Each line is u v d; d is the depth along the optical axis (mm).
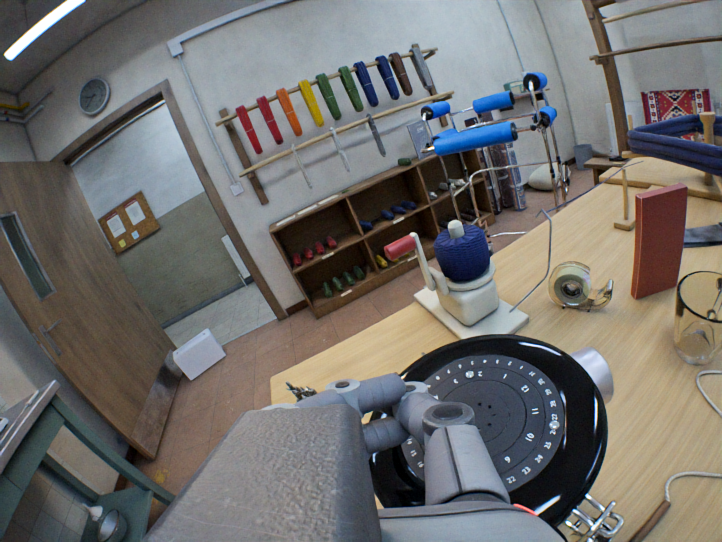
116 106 1534
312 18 1816
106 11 1158
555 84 2671
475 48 2276
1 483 251
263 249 2216
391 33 2029
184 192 3110
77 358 1096
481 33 2248
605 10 1665
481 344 166
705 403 147
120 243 2955
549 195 2522
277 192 2135
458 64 2276
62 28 974
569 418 99
